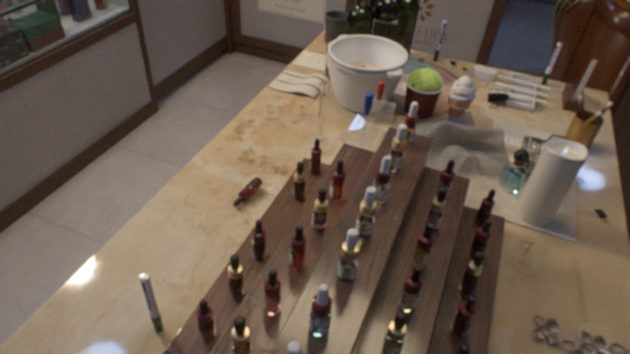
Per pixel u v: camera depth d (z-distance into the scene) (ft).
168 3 9.022
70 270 6.437
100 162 8.229
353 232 1.925
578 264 2.974
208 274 2.783
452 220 2.759
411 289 2.152
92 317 2.531
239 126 3.975
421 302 2.310
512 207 3.338
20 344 2.394
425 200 2.882
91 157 8.166
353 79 3.913
